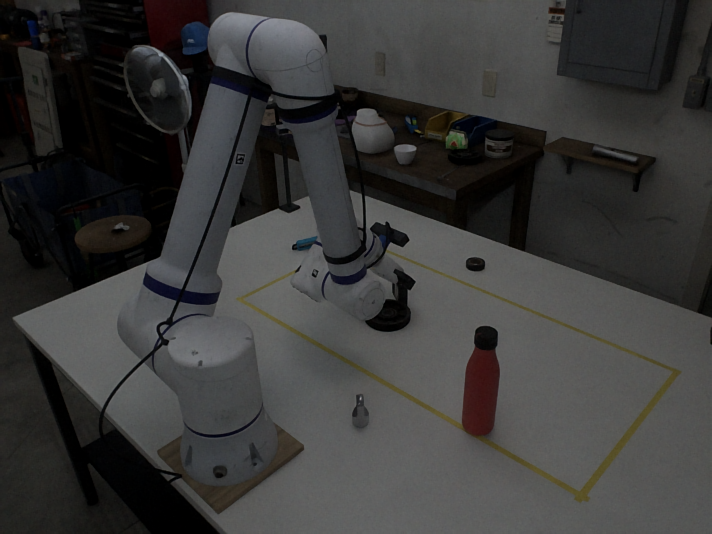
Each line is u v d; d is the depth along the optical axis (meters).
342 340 1.611
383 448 1.281
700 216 2.222
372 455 1.265
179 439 1.297
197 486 1.188
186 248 1.206
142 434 1.332
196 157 1.185
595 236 2.553
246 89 1.158
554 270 1.899
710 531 1.091
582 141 2.429
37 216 3.140
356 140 2.551
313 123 1.129
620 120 2.298
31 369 2.779
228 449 1.167
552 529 1.103
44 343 1.631
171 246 1.215
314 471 1.232
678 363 1.497
